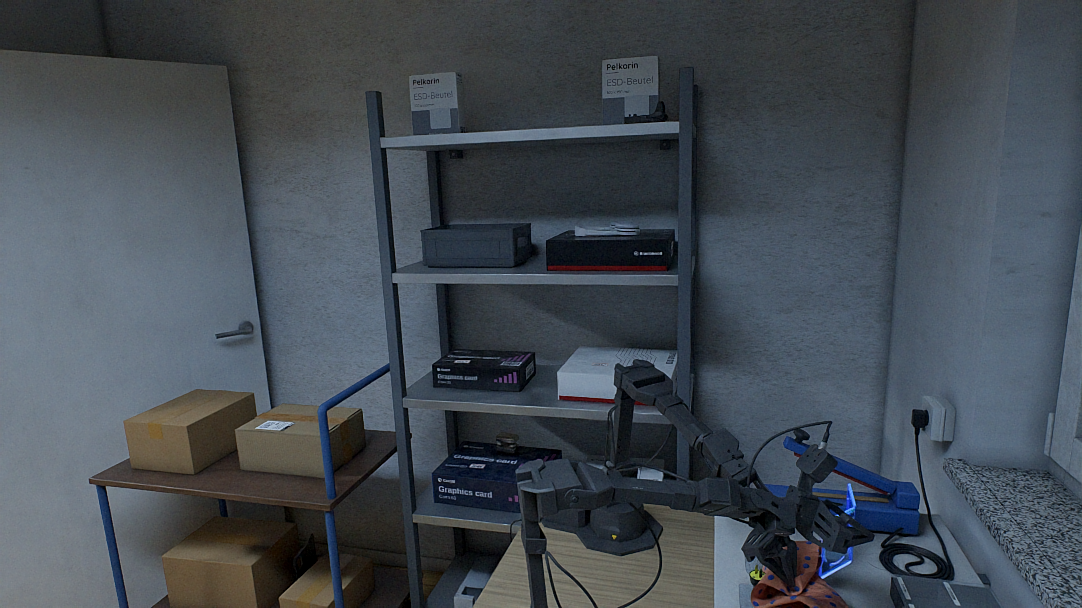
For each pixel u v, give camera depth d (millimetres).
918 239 1768
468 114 2236
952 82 1533
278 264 2560
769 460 2218
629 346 2261
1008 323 1321
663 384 1388
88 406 2200
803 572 1220
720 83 2010
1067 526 1153
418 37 2225
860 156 1952
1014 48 1222
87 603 2272
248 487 1869
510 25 2137
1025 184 1263
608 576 1410
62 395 2146
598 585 1381
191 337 2389
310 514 2781
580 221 2213
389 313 1979
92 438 2219
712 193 2084
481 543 2588
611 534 1525
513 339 2368
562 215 2225
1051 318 1299
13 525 2102
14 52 1956
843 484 2170
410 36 2231
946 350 1542
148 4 2467
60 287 2106
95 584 2282
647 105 1816
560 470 940
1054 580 1010
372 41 2270
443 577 2428
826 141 1968
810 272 2057
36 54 1991
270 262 2568
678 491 956
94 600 2286
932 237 1655
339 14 2280
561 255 1863
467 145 1923
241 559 2106
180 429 1936
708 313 2167
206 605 2144
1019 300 1307
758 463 2230
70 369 2152
